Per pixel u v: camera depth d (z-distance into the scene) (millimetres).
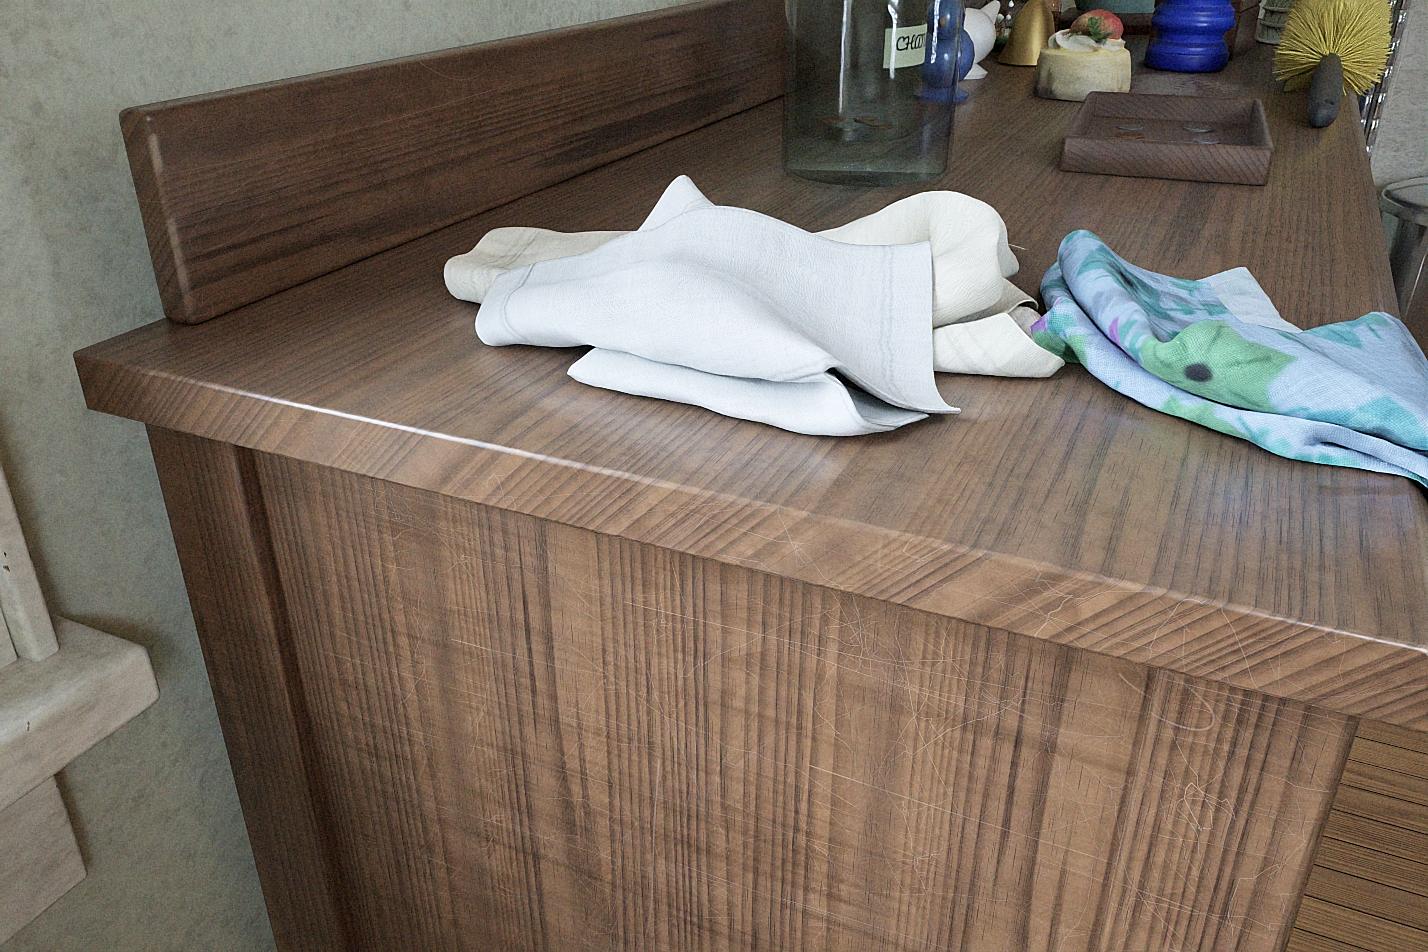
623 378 391
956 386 405
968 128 842
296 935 594
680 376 386
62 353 475
